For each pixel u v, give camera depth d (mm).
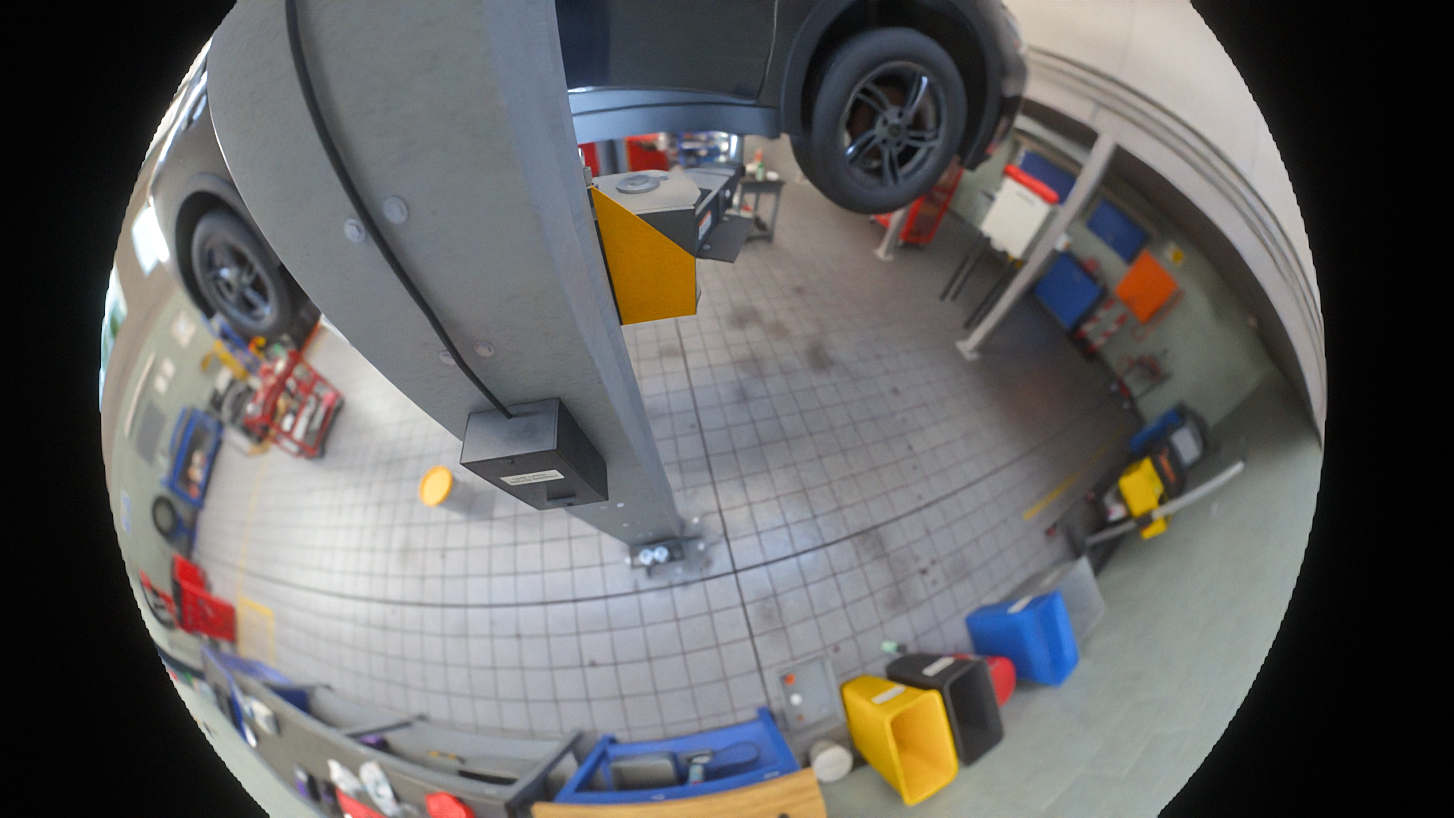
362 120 85
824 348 2731
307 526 1416
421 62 79
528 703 1148
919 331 2944
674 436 2191
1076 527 1527
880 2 588
